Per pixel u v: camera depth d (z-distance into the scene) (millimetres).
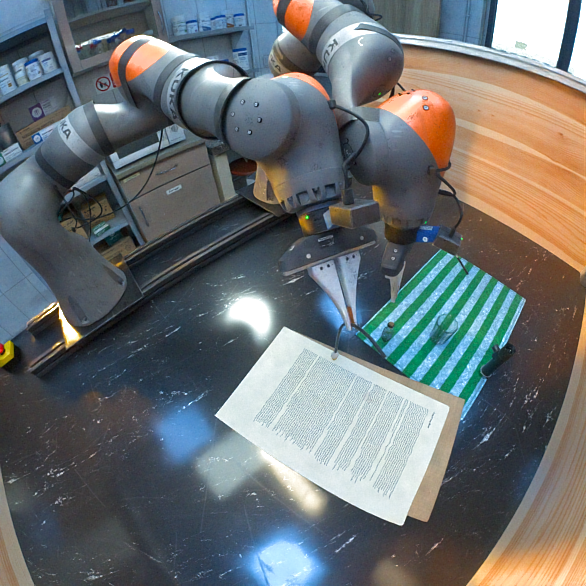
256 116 266
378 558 350
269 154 293
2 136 949
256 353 651
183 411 565
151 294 781
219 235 964
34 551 317
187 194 1725
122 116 458
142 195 1517
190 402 578
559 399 474
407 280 764
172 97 356
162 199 1623
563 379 503
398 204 371
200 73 321
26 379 618
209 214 993
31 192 429
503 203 882
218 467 484
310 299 746
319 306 728
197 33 1294
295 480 462
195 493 450
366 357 622
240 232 898
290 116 262
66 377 624
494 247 835
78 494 428
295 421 537
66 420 543
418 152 299
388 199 376
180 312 749
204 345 675
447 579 298
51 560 314
